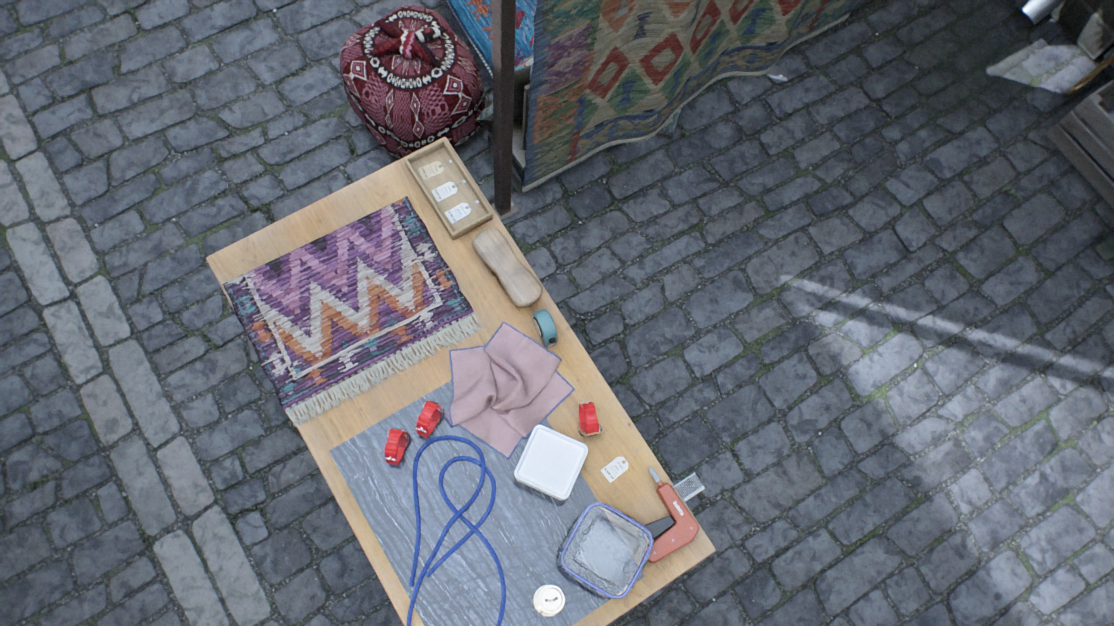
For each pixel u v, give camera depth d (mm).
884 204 2858
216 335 2575
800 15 2737
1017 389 2678
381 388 1800
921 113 2983
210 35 2911
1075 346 2736
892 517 2526
